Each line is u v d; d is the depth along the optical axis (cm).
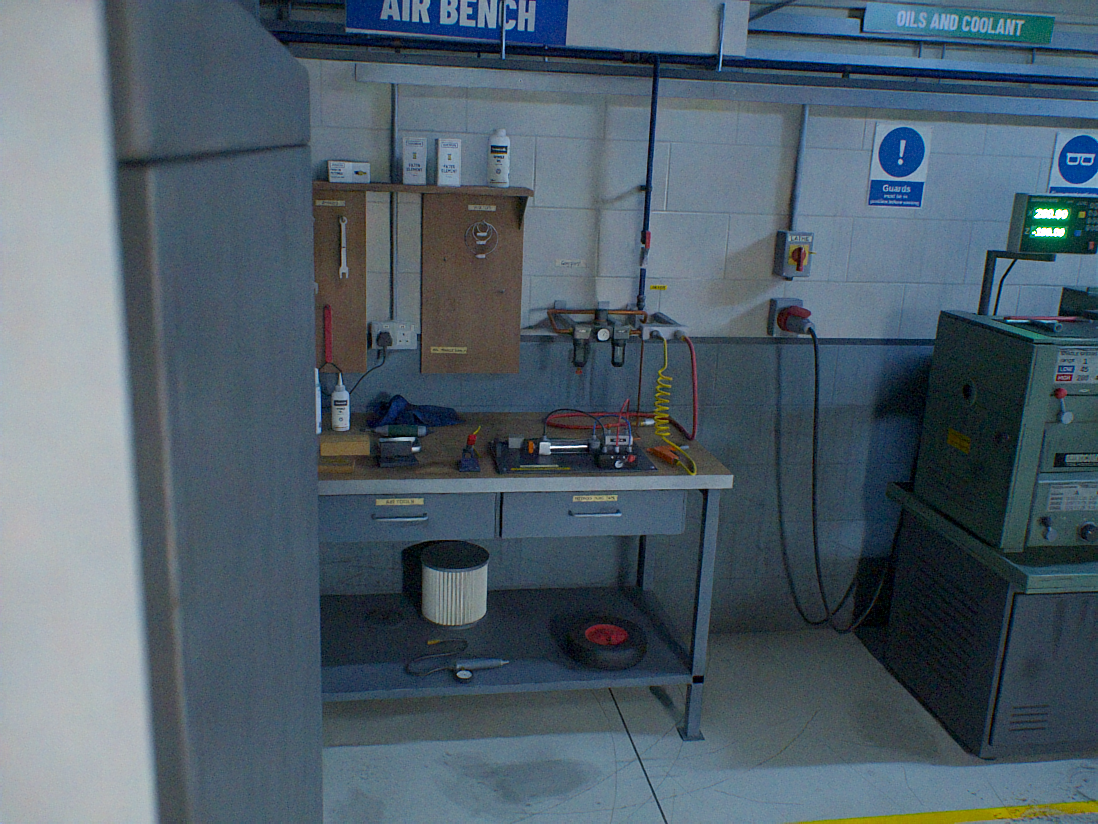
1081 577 280.3
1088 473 294.4
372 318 328.8
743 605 379.6
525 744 305.8
